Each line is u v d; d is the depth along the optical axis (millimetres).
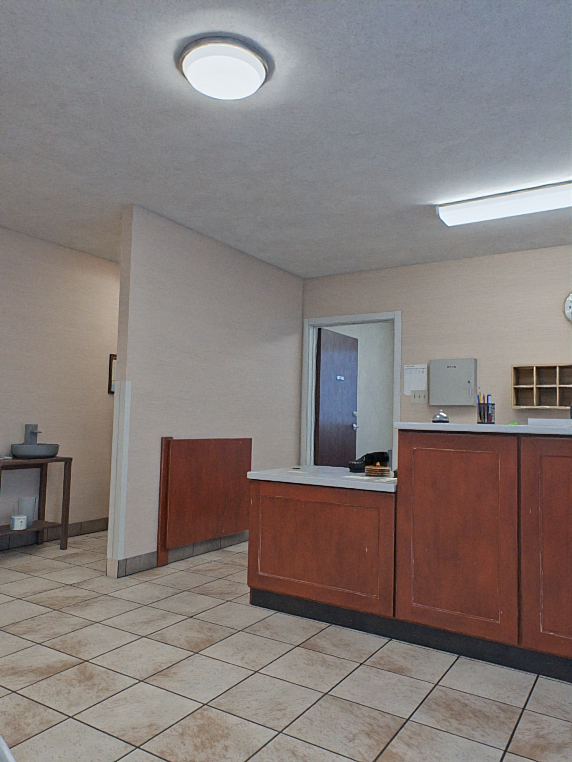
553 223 4100
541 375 4608
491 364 4822
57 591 3465
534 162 3158
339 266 5368
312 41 2195
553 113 2663
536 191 3471
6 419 4498
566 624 2422
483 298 4893
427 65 2325
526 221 4071
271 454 5323
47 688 2252
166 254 4180
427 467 2776
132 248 3903
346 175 3374
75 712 2077
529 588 2498
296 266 5406
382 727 2023
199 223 4275
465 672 2485
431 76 2398
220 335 4701
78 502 5056
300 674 2419
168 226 4201
